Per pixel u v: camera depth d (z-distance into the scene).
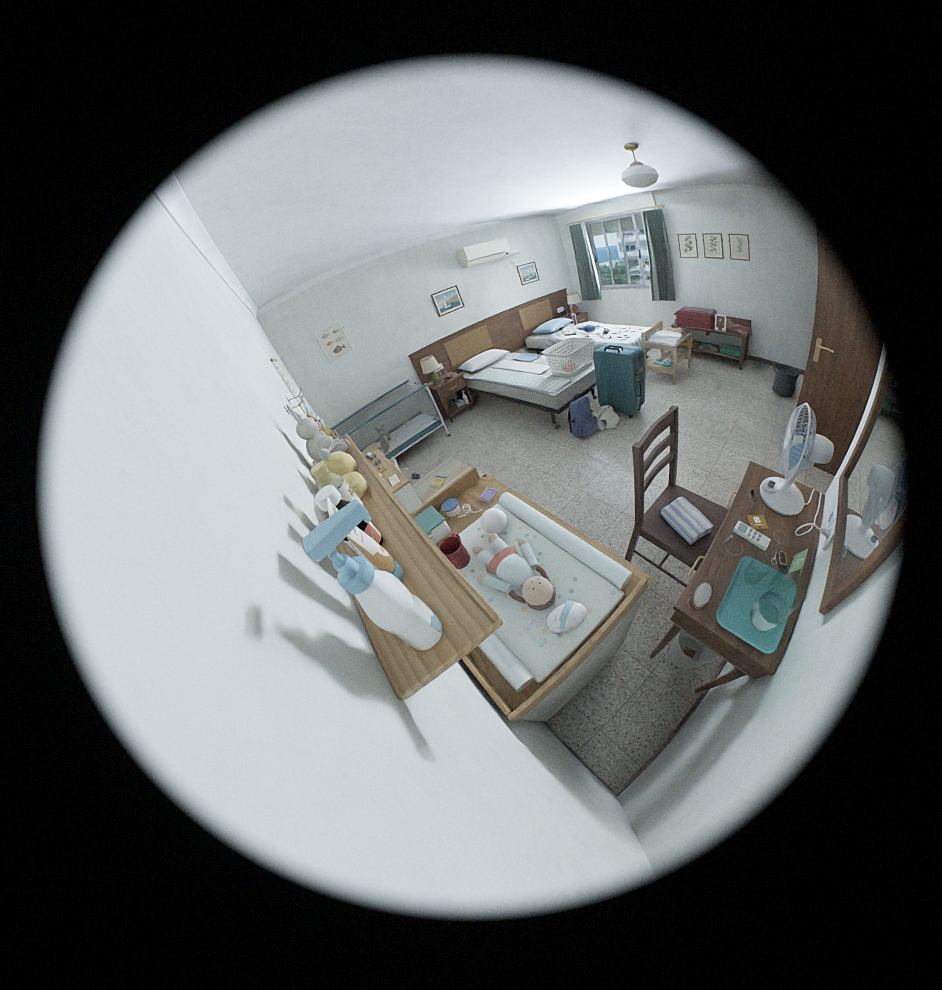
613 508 1.965
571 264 4.084
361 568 0.227
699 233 2.146
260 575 0.199
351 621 0.314
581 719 1.081
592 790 0.539
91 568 0.052
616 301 3.960
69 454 0.054
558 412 2.637
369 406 3.450
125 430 0.107
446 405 3.828
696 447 2.056
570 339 2.870
